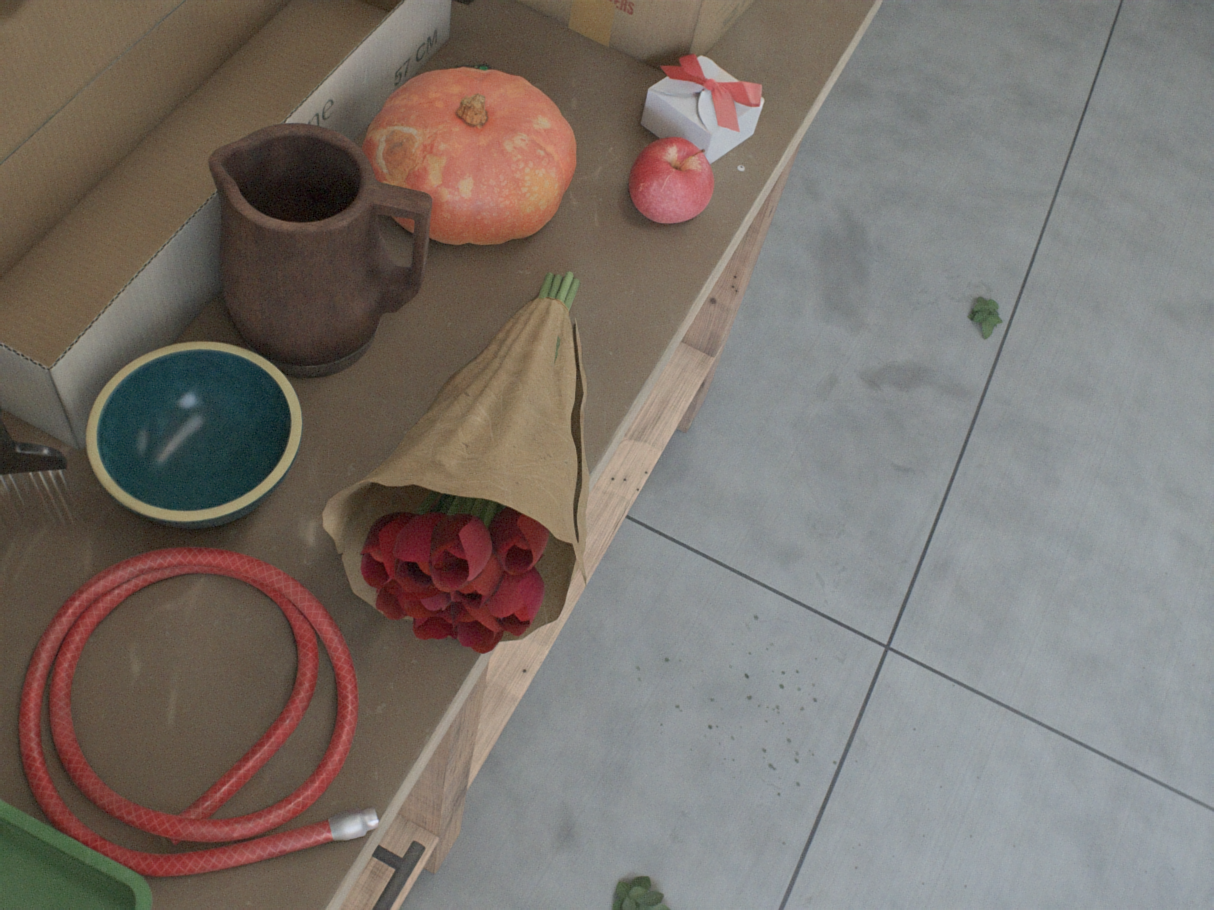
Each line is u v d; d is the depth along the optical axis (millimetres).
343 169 897
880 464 2100
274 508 902
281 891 754
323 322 899
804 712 1831
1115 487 2140
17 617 828
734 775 1763
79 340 836
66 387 847
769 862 1698
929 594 1971
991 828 1765
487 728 1528
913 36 2780
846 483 2069
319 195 938
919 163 2537
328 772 786
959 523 2054
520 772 1726
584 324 1034
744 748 1788
